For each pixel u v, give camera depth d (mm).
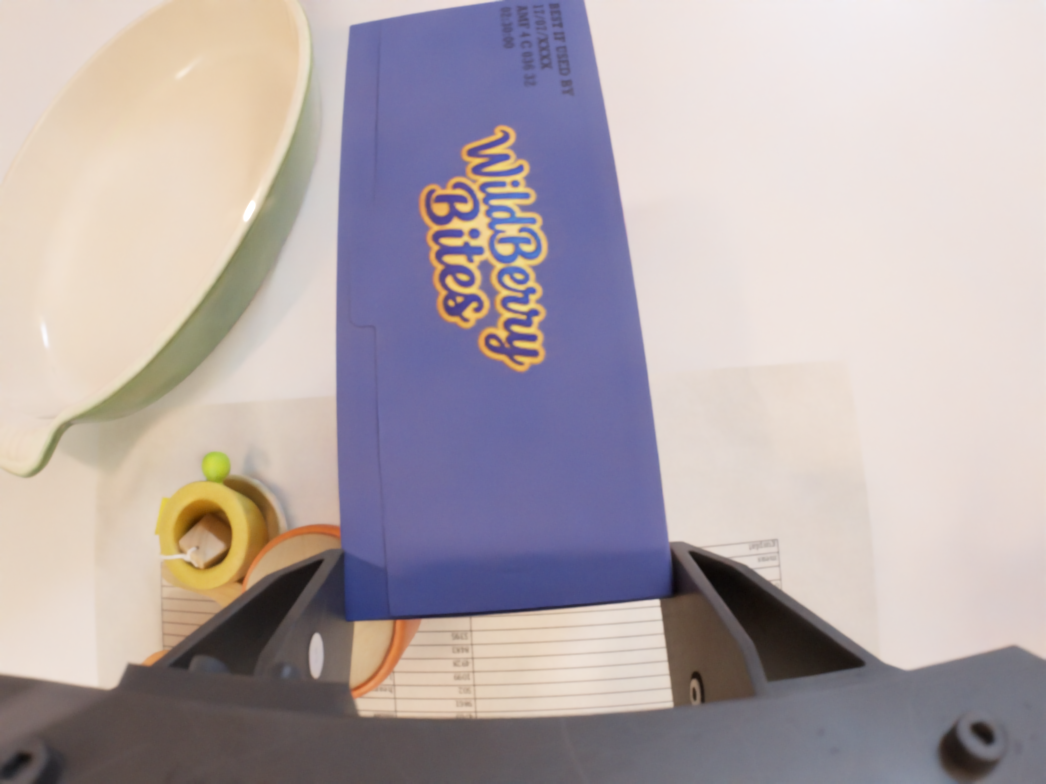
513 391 117
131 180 368
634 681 284
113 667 299
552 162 128
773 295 326
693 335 324
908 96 354
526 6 140
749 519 299
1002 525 286
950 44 364
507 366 118
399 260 125
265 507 307
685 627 101
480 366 118
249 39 378
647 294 331
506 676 288
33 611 309
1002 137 343
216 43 377
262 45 380
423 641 295
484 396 117
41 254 344
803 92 358
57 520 322
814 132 350
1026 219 328
